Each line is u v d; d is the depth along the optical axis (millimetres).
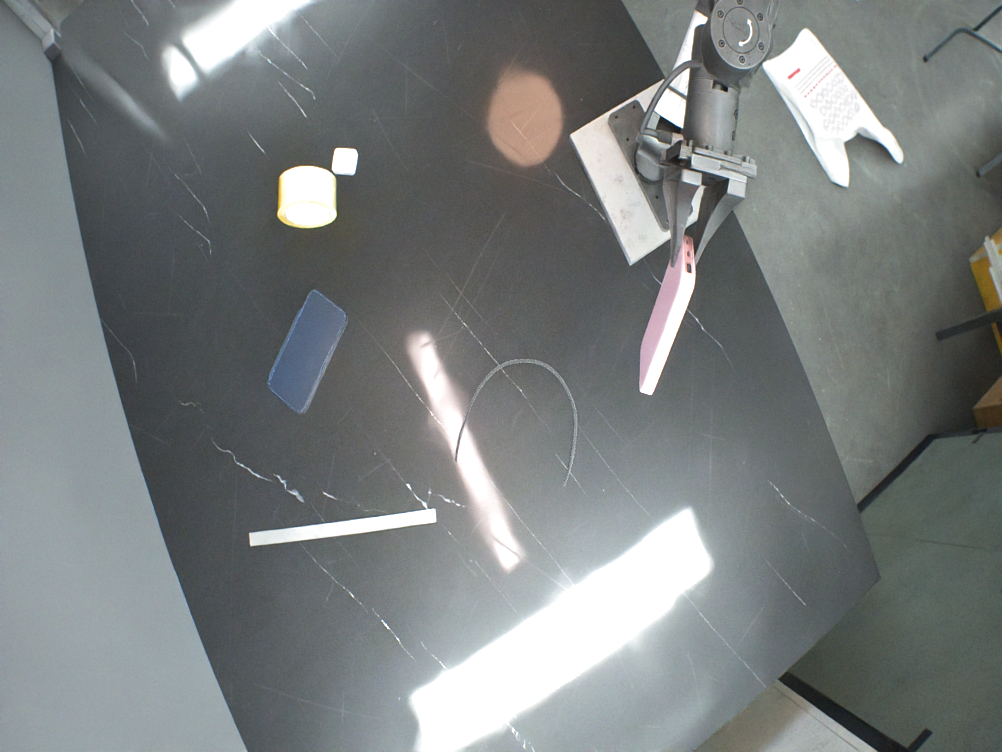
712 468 922
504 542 910
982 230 1801
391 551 907
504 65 985
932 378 1743
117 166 967
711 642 896
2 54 791
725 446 926
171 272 947
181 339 935
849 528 914
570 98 980
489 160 968
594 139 957
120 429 891
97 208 959
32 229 788
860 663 1033
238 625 892
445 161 967
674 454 924
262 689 882
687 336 942
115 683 637
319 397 928
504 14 996
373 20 994
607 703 886
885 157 1818
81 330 863
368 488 915
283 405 926
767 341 943
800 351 1746
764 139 1814
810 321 1756
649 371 652
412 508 913
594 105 979
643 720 883
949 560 1076
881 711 870
